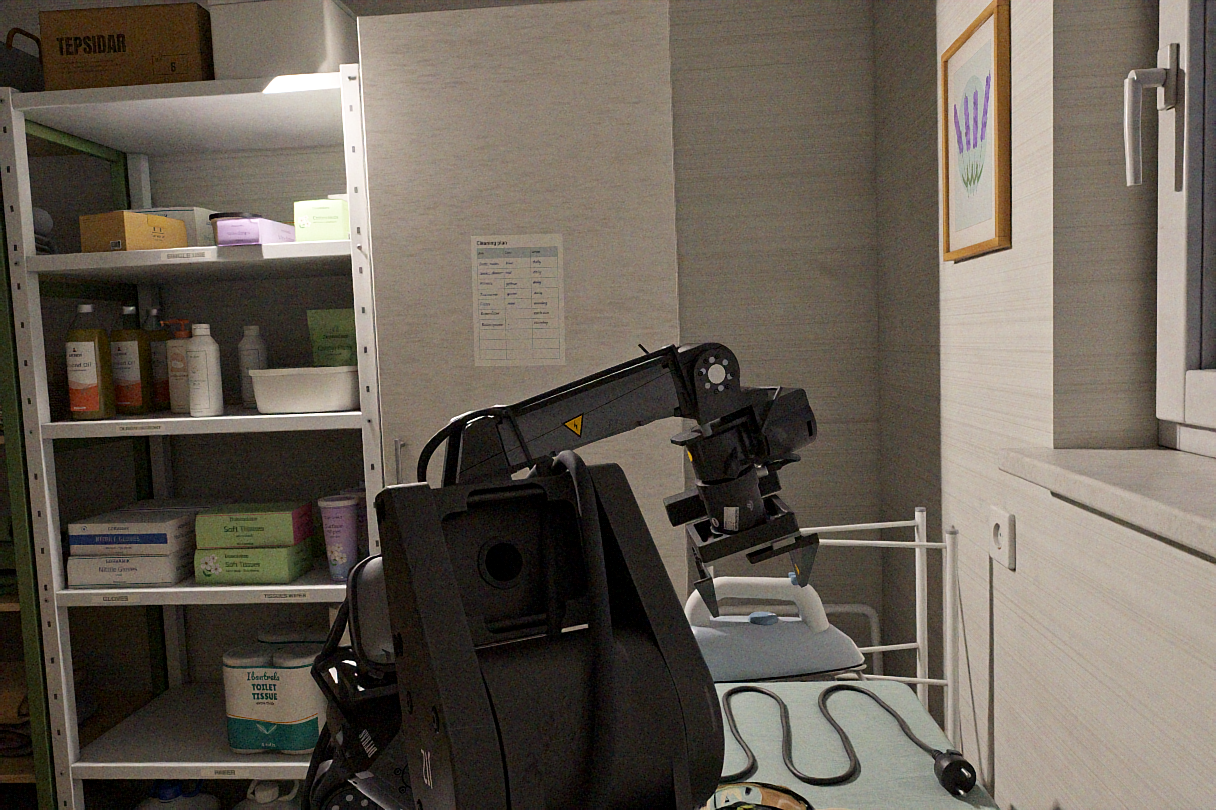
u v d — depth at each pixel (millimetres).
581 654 277
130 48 1760
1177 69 1015
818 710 1105
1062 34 1098
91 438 2005
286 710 1826
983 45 1309
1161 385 1070
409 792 485
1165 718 892
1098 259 1116
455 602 273
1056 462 1026
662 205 1622
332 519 1778
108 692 2279
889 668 2100
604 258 1638
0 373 1771
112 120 1840
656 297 1636
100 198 2222
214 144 2082
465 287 1662
